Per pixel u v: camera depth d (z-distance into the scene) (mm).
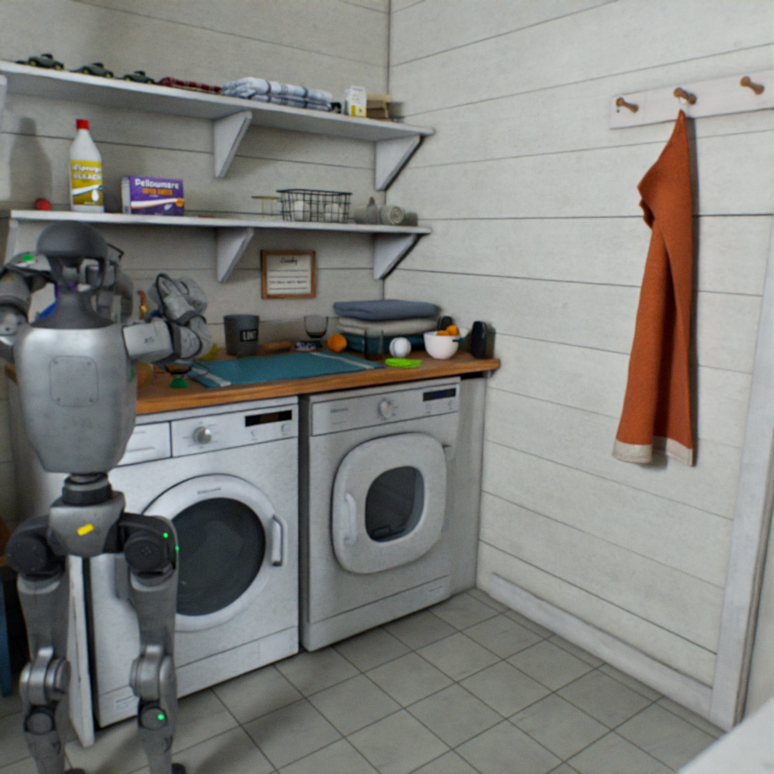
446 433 2415
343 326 2595
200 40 2338
